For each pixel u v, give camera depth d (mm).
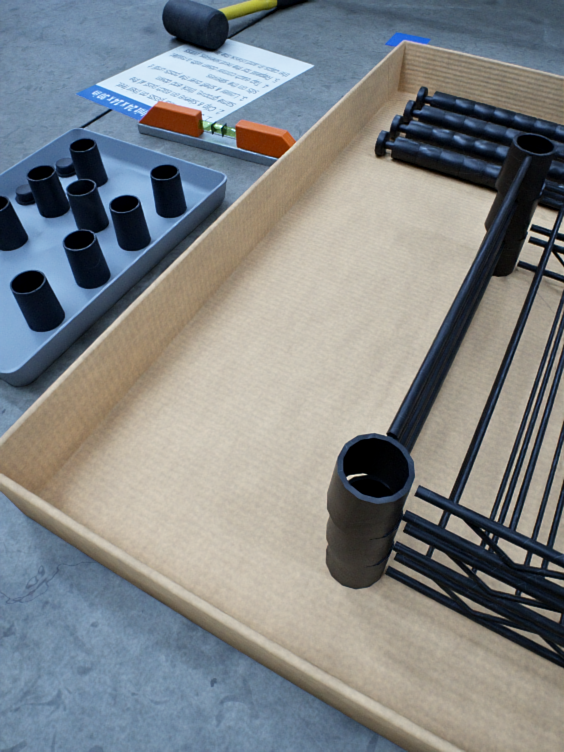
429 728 264
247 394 394
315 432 374
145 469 356
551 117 632
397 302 454
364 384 400
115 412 384
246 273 476
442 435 373
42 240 506
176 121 604
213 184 545
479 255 311
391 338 429
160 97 699
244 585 309
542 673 279
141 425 377
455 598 284
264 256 490
